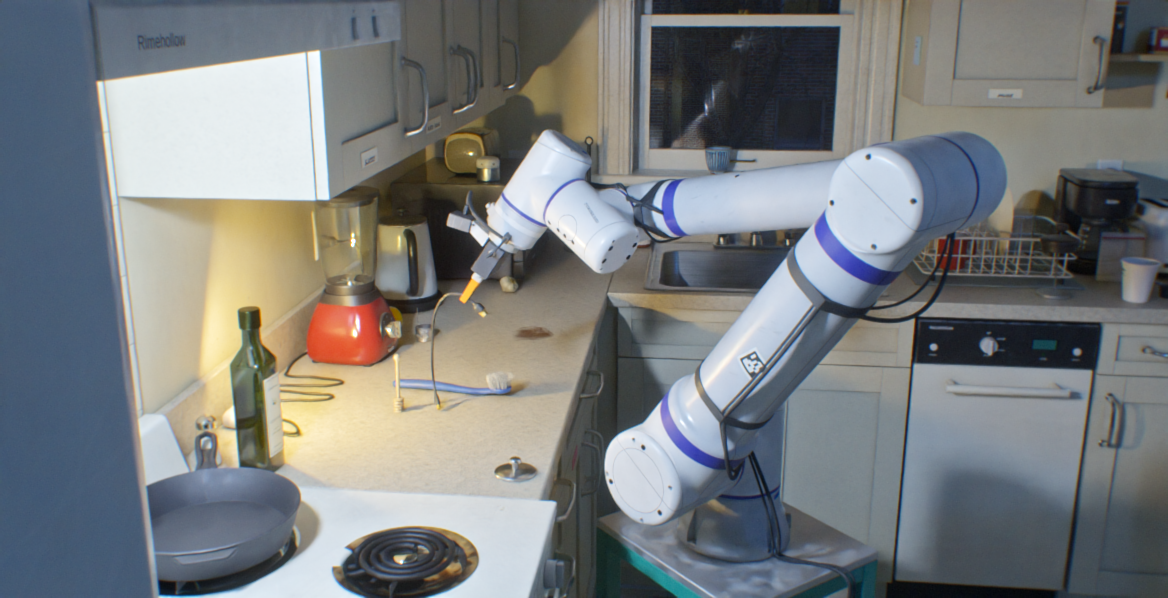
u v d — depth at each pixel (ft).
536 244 9.971
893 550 9.446
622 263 5.775
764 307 4.828
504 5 9.781
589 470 8.960
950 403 9.040
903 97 10.331
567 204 5.695
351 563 4.857
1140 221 9.639
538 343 7.730
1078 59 9.069
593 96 10.686
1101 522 9.145
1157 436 8.913
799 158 10.935
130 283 5.330
